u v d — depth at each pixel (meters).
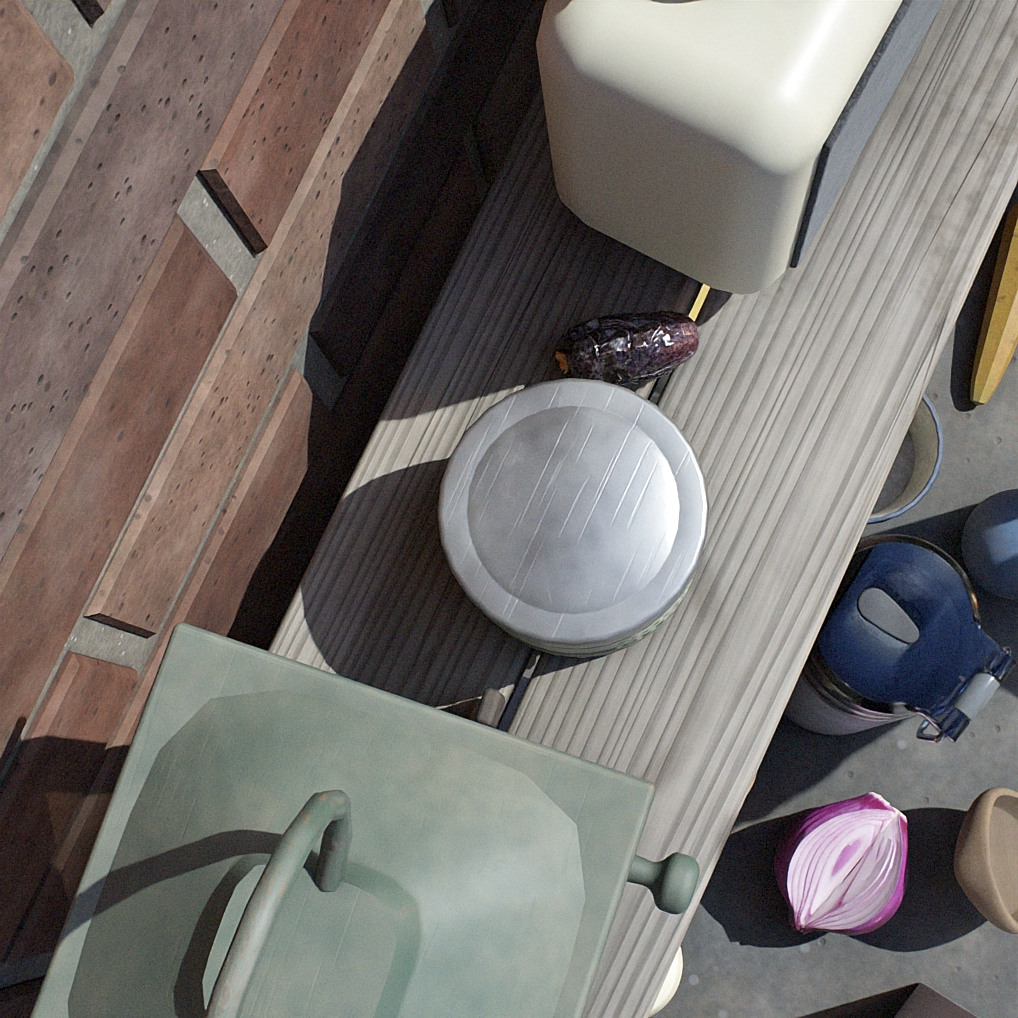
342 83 0.501
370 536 0.599
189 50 0.392
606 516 0.530
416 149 0.607
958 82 0.611
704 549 0.591
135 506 0.500
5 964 0.567
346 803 0.338
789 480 0.593
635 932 0.573
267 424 0.582
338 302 0.596
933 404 1.018
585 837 0.389
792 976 0.973
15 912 0.539
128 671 0.549
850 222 0.606
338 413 0.658
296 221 0.517
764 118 0.455
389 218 0.611
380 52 0.524
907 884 0.976
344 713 0.396
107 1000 0.383
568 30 0.464
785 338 0.601
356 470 0.604
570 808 0.390
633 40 0.459
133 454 0.471
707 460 0.596
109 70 0.364
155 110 0.389
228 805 0.380
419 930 0.365
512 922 0.377
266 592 0.664
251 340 0.524
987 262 1.030
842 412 0.595
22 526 0.427
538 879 0.382
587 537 0.530
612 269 0.609
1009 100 0.609
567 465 0.534
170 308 0.452
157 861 0.385
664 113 0.463
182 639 0.402
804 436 0.595
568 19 0.464
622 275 0.608
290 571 0.685
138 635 0.553
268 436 0.583
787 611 0.586
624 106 0.469
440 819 0.380
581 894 0.387
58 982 0.392
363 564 0.598
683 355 0.587
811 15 0.456
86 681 0.510
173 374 0.474
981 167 0.606
